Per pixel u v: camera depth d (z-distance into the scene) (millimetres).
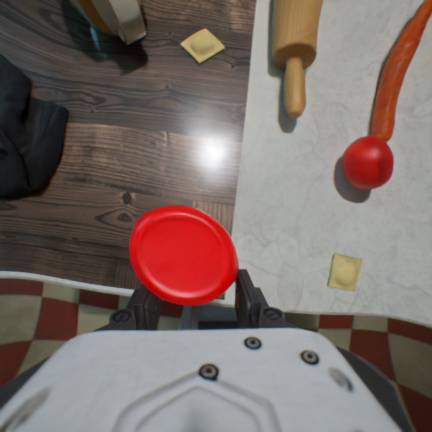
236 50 294
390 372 1096
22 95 267
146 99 283
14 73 272
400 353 1104
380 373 86
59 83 279
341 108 298
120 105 281
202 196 279
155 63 287
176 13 293
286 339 75
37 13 283
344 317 1102
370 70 304
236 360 66
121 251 269
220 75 290
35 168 251
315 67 300
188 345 72
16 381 83
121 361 64
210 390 56
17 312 1024
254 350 70
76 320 1035
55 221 267
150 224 121
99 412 51
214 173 281
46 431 52
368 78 303
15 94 264
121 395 54
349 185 291
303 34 242
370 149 234
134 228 125
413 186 296
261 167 286
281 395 54
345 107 298
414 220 293
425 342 1114
